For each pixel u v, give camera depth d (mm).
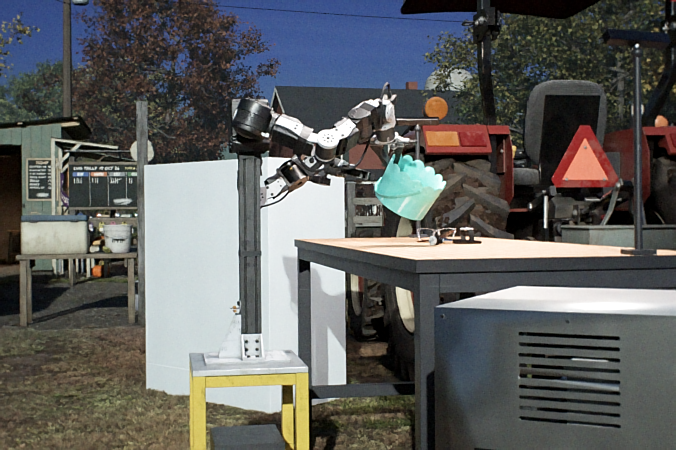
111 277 14068
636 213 2249
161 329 4942
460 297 3931
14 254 18354
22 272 7962
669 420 1392
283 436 3066
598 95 5075
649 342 1403
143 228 8022
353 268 2805
